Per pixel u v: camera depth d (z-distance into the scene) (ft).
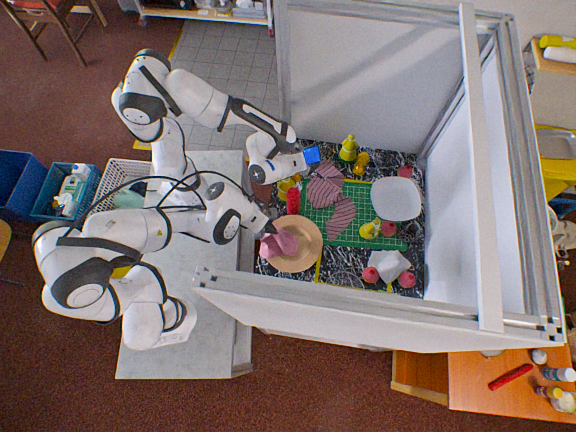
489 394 3.731
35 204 6.886
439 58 3.491
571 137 5.380
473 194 2.201
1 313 6.572
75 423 5.835
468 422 5.876
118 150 8.105
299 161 3.838
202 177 4.949
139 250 2.525
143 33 9.721
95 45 9.532
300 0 3.018
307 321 2.620
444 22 3.009
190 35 9.682
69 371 6.171
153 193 4.996
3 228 6.544
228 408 5.960
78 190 7.182
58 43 9.576
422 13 2.949
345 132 4.866
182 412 5.928
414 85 3.877
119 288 2.829
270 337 6.442
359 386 6.110
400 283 4.199
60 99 8.740
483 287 1.929
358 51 3.575
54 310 2.405
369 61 3.671
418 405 5.987
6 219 7.357
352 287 4.273
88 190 7.149
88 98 8.750
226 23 9.885
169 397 6.021
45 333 6.433
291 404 5.991
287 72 3.830
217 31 9.748
